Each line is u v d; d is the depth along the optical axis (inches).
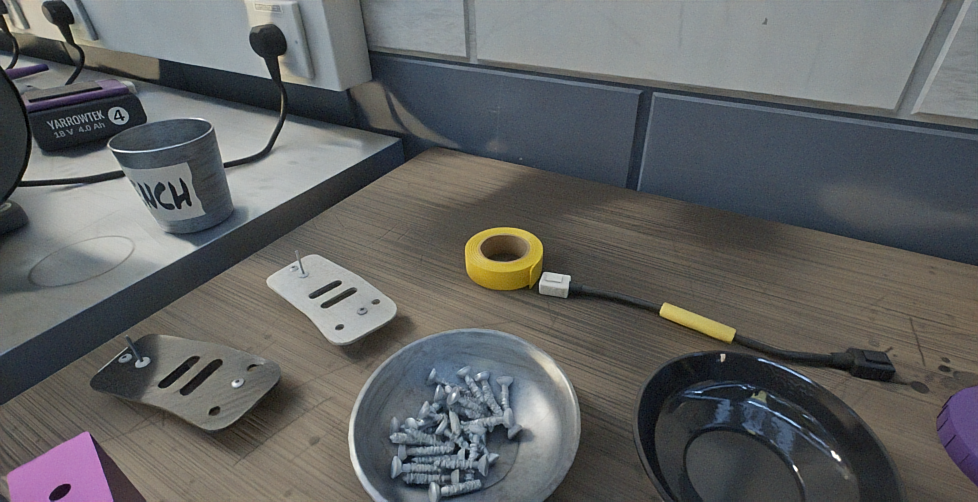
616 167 20.36
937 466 9.62
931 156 14.93
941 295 13.92
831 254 15.66
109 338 14.69
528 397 10.66
